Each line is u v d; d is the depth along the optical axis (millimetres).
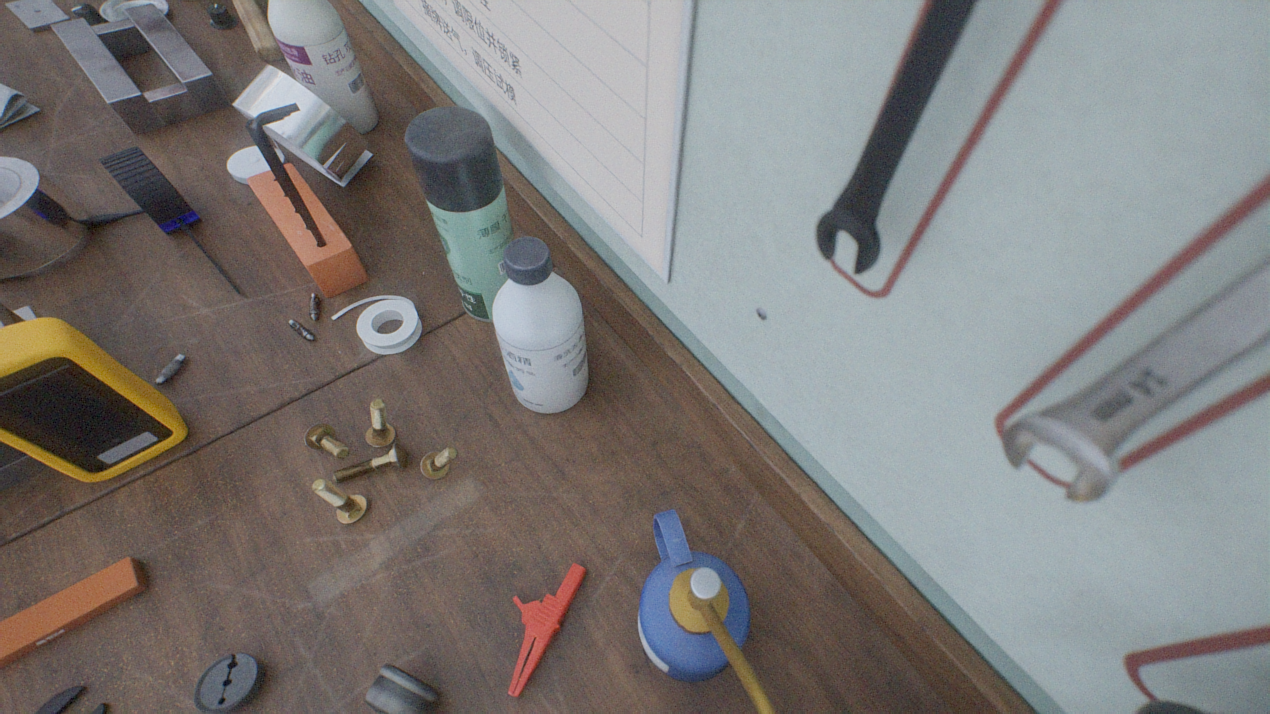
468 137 480
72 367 452
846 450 367
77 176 710
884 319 286
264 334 613
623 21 326
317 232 598
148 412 509
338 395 580
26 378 439
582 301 652
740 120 296
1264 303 155
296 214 631
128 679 458
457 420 571
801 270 315
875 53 224
